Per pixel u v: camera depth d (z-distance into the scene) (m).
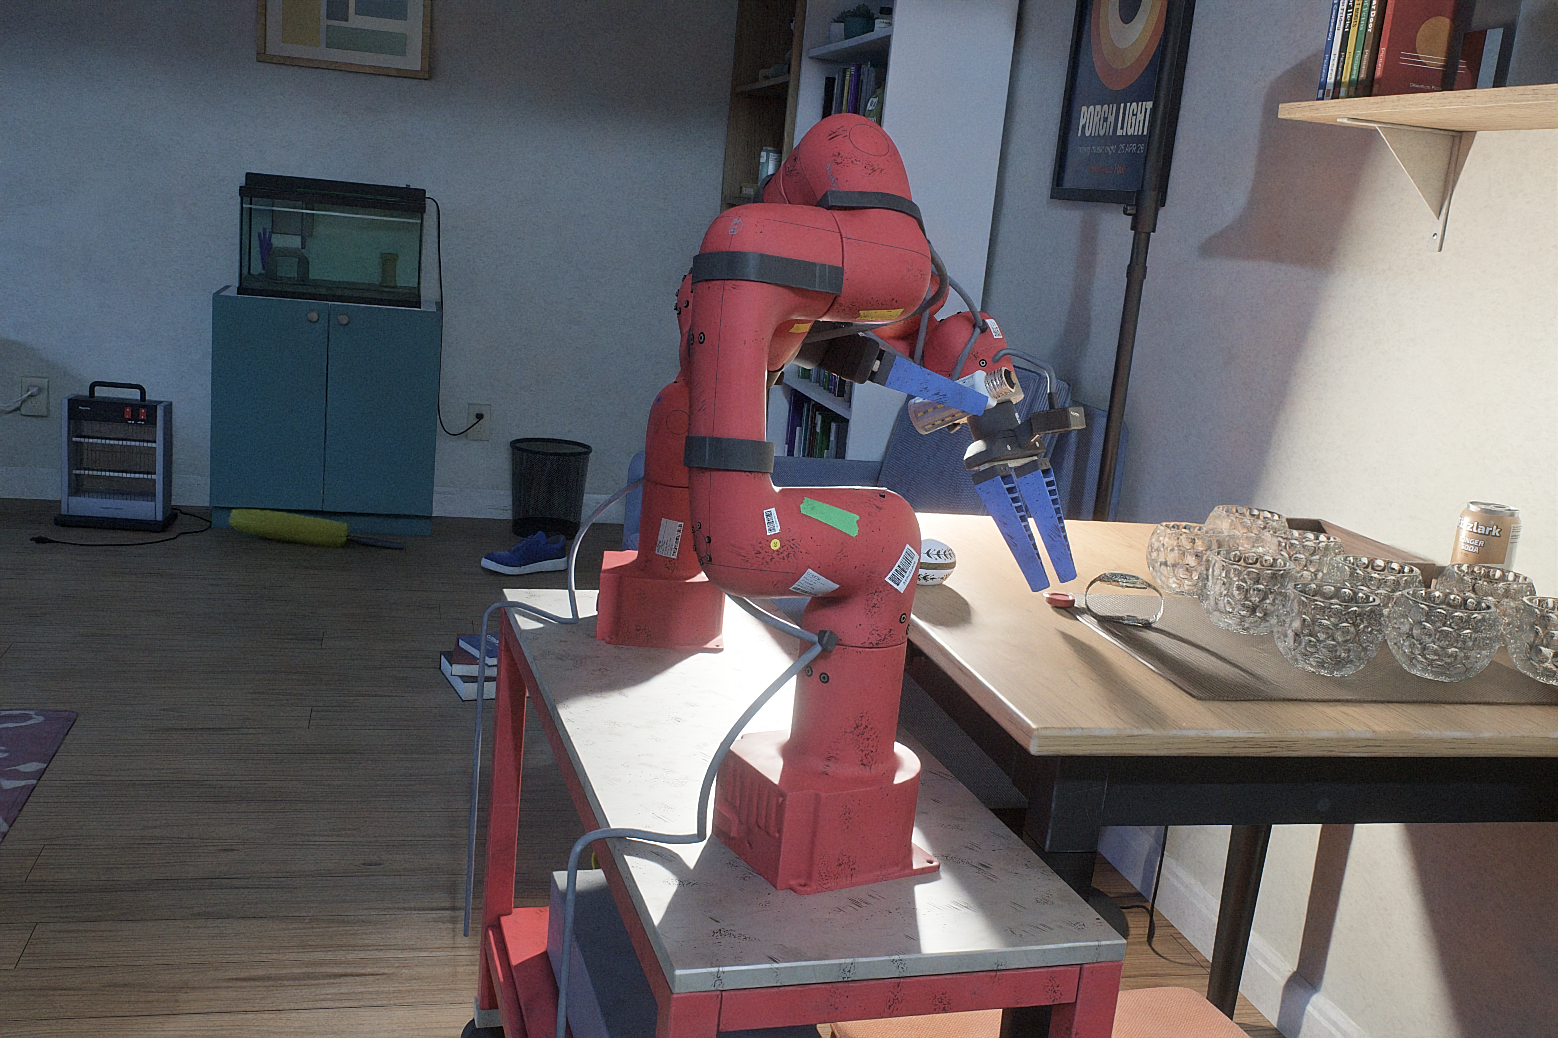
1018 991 1.024
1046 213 3.119
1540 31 1.769
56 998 1.945
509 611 1.699
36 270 4.424
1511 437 1.787
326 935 2.170
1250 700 1.281
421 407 4.419
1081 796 1.234
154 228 4.475
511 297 4.770
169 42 4.370
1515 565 1.772
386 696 3.167
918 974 0.994
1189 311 2.533
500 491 4.899
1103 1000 1.046
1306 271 2.209
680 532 1.600
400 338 4.359
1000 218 3.361
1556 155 1.736
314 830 2.504
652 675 1.507
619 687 1.461
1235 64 2.425
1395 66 1.793
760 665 1.575
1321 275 2.172
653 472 1.596
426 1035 1.945
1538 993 1.708
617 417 4.940
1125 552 1.832
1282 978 2.173
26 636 3.317
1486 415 1.830
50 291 4.446
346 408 4.368
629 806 1.183
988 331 1.535
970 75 3.271
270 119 4.482
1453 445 1.885
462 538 4.595
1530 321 1.765
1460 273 1.886
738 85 4.731
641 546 1.623
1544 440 1.735
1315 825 2.130
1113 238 2.818
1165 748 1.184
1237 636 1.477
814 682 1.088
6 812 2.451
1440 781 1.329
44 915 2.147
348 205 4.277
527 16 4.589
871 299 1.051
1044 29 3.170
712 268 1.008
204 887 2.275
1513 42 1.681
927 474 2.823
